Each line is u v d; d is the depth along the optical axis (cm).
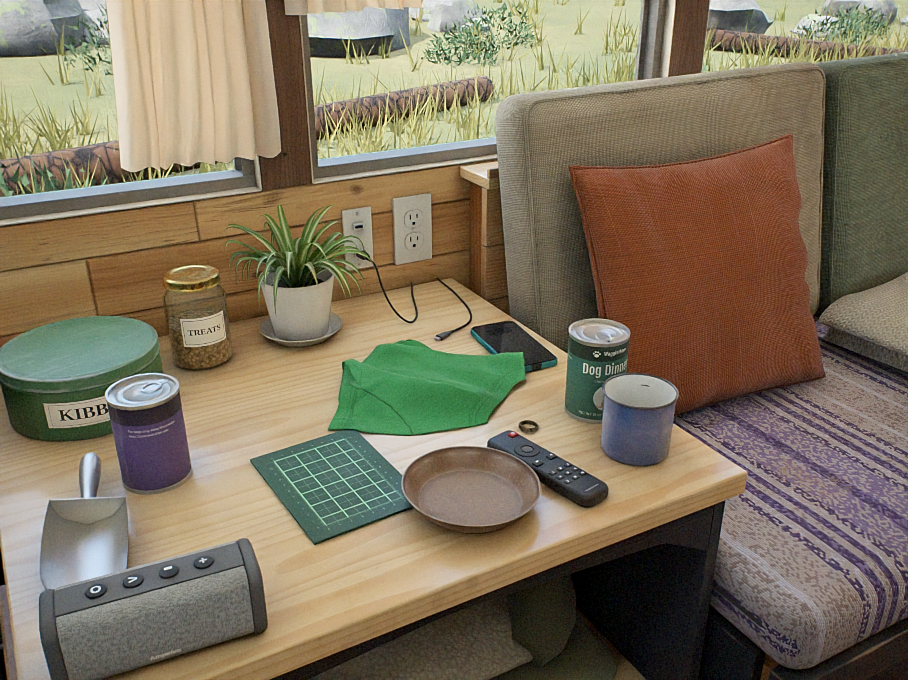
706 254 131.8
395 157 142.1
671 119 139.1
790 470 123.9
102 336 111.8
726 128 144.9
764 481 121.6
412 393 110.9
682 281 130.1
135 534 88.9
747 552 109.0
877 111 162.1
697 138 142.8
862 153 162.7
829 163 162.1
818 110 155.0
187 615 71.5
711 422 135.7
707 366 133.5
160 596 70.5
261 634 76.2
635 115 136.1
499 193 141.2
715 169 134.7
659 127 138.3
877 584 105.3
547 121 128.9
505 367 119.0
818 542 110.1
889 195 168.0
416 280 150.7
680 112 139.8
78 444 104.3
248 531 89.2
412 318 137.6
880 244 171.0
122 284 126.4
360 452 101.8
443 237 150.1
